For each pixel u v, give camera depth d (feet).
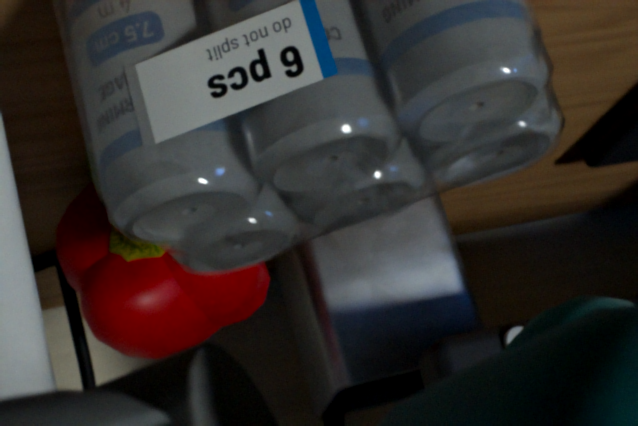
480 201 1.945
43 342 0.616
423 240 1.579
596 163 1.779
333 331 1.518
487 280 2.099
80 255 1.314
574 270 2.154
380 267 1.558
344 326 1.521
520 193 1.965
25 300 0.614
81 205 1.340
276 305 1.974
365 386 1.721
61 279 1.602
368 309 1.534
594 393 0.180
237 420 0.243
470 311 1.551
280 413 1.901
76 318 1.605
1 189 0.635
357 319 1.527
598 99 1.642
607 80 1.583
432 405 0.222
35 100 1.196
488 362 0.222
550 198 2.042
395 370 1.507
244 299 1.352
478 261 2.110
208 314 1.342
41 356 0.607
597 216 2.216
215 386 0.238
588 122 1.722
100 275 1.283
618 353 0.185
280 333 1.956
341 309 1.529
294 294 1.644
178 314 1.301
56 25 1.072
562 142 1.775
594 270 2.166
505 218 2.083
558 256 2.158
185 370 0.229
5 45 1.081
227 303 1.330
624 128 1.684
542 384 0.189
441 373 1.252
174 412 0.220
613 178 2.032
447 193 1.856
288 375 1.930
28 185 1.389
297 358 1.946
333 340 1.515
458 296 1.555
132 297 1.265
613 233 2.210
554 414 0.181
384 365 1.508
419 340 1.526
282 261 1.682
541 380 0.190
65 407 0.189
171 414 0.220
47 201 1.449
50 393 0.206
